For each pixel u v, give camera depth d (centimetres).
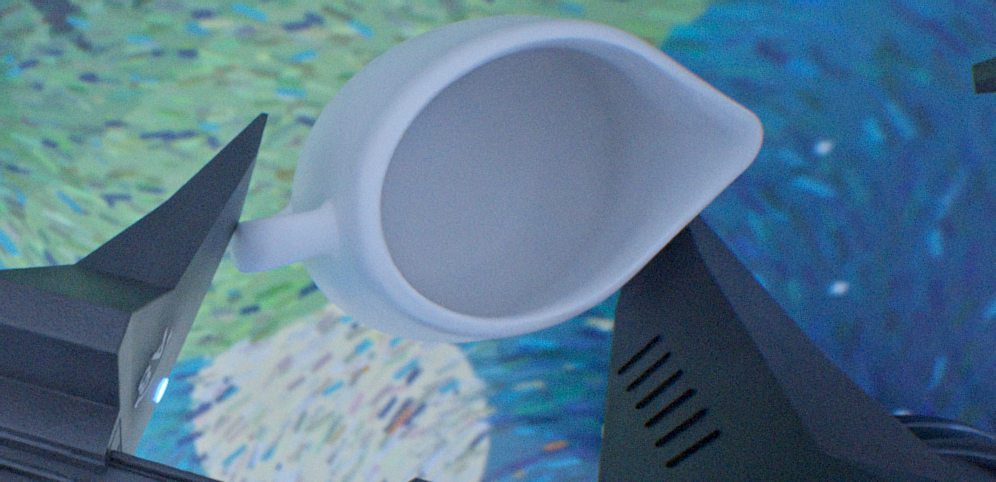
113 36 27.7
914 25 22.2
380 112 11.0
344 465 30.3
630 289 11.9
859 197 23.6
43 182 30.1
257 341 29.7
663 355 10.9
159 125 28.3
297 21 26.0
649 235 10.5
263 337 29.6
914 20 22.2
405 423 29.2
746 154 9.7
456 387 28.3
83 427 8.6
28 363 8.1
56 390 8.7
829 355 25.0
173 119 28.1
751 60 23.3
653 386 11.0
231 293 29.4
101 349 7.1
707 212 24.6
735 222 24.5
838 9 22.5
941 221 23.3
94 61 28.2
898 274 24.0
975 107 22.4
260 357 29.9
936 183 23.1
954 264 23.6
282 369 29.8
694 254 10.6
